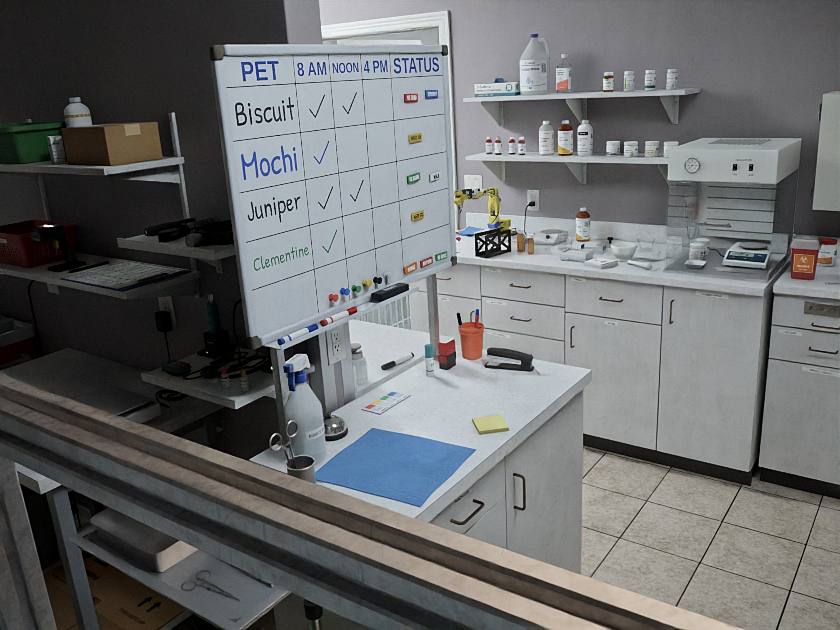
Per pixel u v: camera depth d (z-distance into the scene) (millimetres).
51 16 2269
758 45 3200
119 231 2370
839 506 3021
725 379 3072
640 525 2984
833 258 3094
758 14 3167
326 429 1840
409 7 4163
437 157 2195
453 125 4199
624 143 3495
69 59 2275
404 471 1679
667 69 3450
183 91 2005
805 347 2918
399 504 1554
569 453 2187
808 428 2996
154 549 1333
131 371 2505
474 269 3656
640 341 3248
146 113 2124
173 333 2349
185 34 1938
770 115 3249
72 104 2184
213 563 1369
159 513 317
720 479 3277
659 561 2759
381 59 1931
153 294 2078
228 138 1551
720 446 3164
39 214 2641
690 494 3178
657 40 3440
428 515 1546
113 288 2013
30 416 375
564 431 2134
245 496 290
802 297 2874
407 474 1666
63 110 2370
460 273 3711
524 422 1885
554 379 2137
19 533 470
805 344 2915
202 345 2275
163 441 340
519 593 237
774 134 3261
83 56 2228
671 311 3096
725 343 3031
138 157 1975
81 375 2495
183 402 2229
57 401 392
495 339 3698
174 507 320
